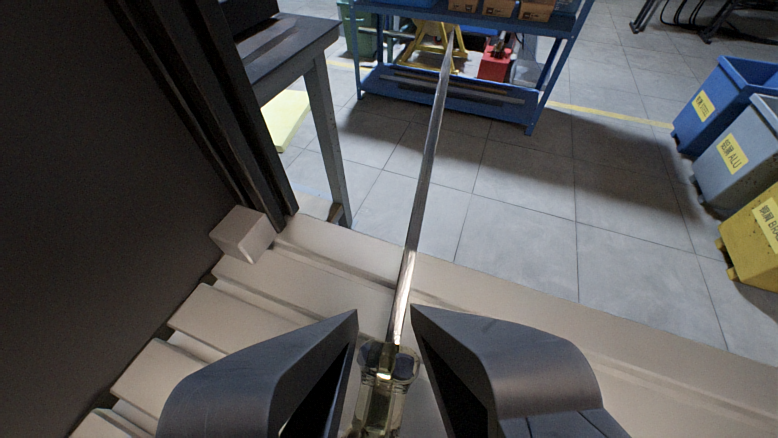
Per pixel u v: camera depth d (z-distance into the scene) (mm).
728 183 1226
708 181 1337
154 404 147
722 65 1420
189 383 51
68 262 119
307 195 1143
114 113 120
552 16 1416
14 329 109
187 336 180
